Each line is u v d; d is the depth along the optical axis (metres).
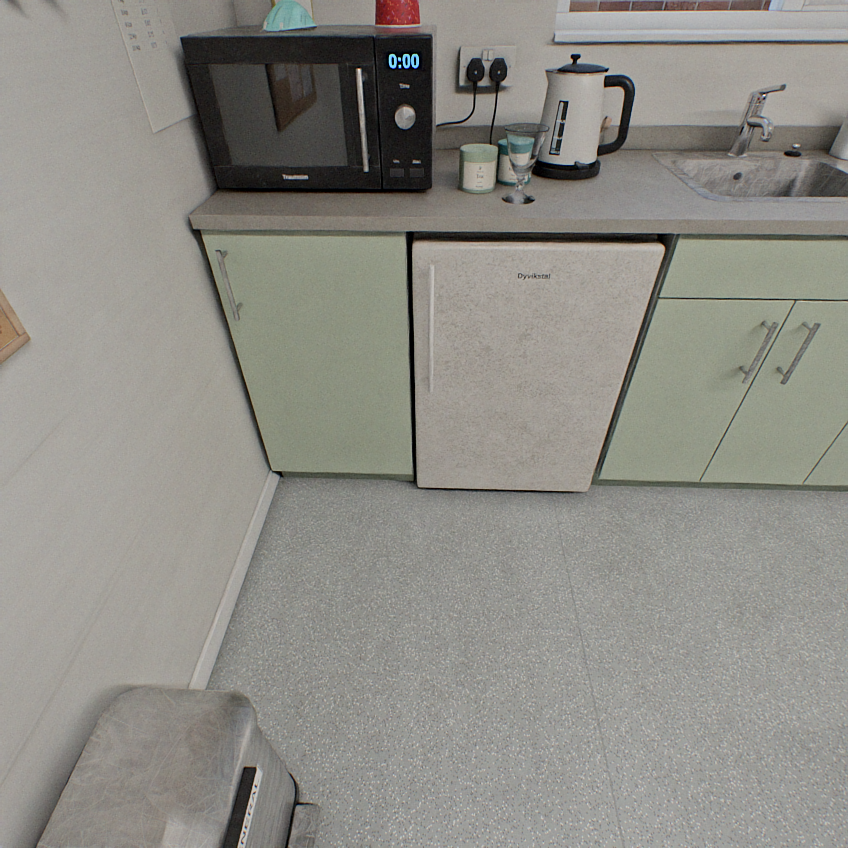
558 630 1.283
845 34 1.253
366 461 1.533
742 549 1.465
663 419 1.375
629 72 1.336
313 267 1.125
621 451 1.461
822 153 1.396
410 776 1.046
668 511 1.574
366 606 1.337
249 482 1.455
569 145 1.174
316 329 1.231
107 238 0.818
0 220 0.620
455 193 1.140
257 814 0.781
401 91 0.997
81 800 0.645
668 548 1.470
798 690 1.170
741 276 1.098
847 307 1.136
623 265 1.088
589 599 1.348
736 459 1.463
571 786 1.031
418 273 1.120
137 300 0.902
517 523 1.542
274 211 1.054
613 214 1.026
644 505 1.593
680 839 0.966
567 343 1.223
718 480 1.525
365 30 1.044
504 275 1.115
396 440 1.469
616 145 1.191
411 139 1.053
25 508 0.668
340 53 0.961
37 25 0.670
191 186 1.085
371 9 1.272
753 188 1.382
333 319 1.210
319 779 1.043
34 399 0.678
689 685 1.180
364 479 1.684
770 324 1.172
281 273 1.137
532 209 1.053
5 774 0.645
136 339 0.902
